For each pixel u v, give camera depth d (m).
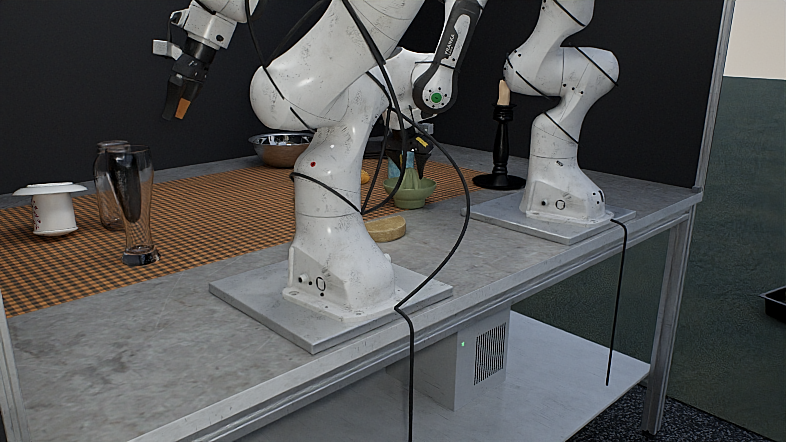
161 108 1.975
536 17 2.078
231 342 0.935
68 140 1.808
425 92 1.372
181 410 0.770
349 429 1.694
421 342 1.065
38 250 1.302
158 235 1.398
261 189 1.788
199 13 1.127
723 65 1.693
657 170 1.889
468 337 1.736
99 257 1.265
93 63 1.807
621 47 1.891
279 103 0.895
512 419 1.741
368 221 1.509
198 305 1.056
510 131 2.249
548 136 1.446
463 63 2.339
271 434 1.671
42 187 1.311
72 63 1.769
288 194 1.738
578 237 1.371
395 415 1.756
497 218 1.479
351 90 0.964
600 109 1.982
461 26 1.324
